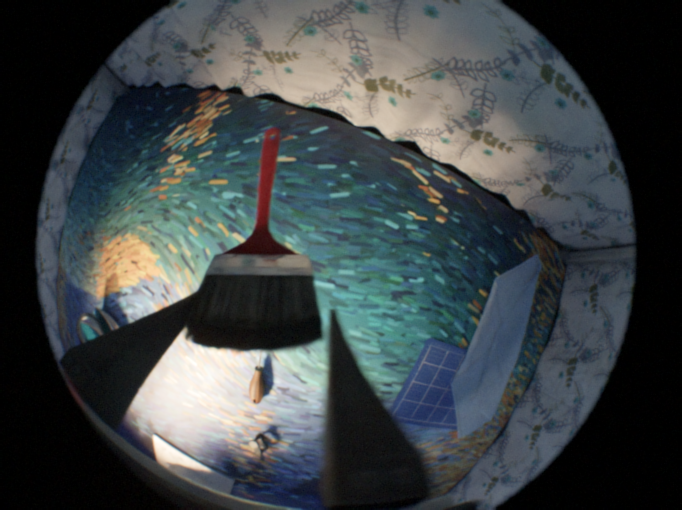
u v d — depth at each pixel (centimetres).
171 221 43.6
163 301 42.6
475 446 44.1
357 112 41.9
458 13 12.6
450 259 46.1
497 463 35.8
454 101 29.4
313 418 42.9
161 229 43.4
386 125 43.2
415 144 53.9
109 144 43.3
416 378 44.2
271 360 43.3
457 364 44.7
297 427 42.6
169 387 41.3
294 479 41.4
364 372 6.9
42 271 26.5
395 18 18.3
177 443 40.0
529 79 16.3
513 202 46.7
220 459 40.6
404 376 44.4
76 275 40.6
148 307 42.2
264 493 40.3
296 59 31.7
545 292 47.3
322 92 41.0
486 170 41.3
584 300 37.2
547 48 8.2
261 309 11.6
